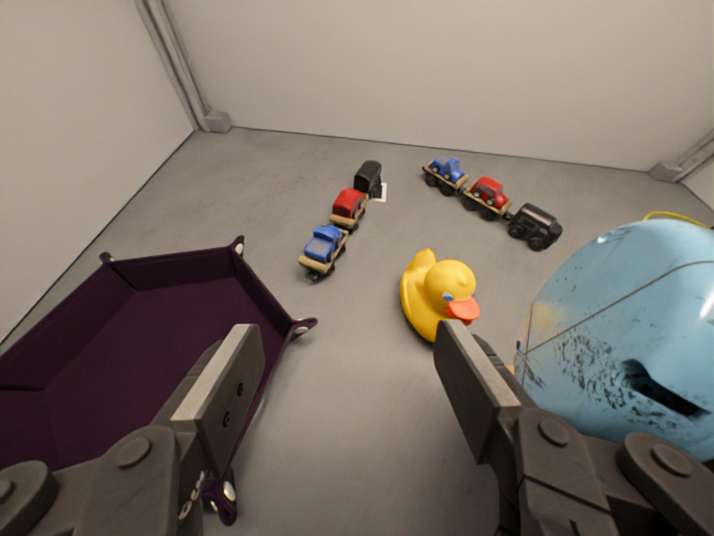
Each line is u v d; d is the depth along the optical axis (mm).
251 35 361
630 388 67
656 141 446
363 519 176
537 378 100
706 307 58
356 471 192
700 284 61
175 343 232
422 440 206
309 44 366
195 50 379
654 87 381
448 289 200
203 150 421
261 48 373
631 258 84
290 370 230
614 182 462
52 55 241
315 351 242
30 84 227
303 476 187
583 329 89
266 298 233
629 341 69
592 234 372
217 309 255
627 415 64
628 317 74
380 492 185
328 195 377
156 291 261
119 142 317
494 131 451
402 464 196
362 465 194
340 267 302
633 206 423
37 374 198
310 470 190
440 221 363
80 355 220
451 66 377
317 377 229
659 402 65
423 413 218
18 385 189
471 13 329
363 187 352
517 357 123
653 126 426
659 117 414
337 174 410
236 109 447
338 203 299
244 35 362
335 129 466
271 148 439
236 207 348
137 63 331
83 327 222
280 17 344
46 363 202
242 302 262
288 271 293
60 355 210
